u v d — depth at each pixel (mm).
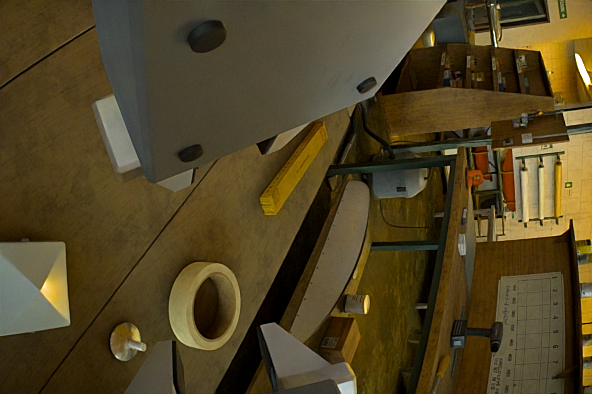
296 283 2334
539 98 3376
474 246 2505
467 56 4138
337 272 2112
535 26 6626
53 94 365
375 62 119
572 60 10395
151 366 170
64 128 372
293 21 79
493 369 1850
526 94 3415
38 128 348
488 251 2555
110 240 400
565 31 6433
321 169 826
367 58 113
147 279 433
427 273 5189
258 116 112
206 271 477
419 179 3194
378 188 3309
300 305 1994
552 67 10741
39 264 307
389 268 3802
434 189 5904
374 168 2577
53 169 356
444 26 4475
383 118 4039
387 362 3605
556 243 2352
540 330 1913
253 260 603
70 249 359
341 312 2391
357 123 3413
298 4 75
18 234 316
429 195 5567
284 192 665
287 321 1877
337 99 131
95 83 409
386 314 3646
